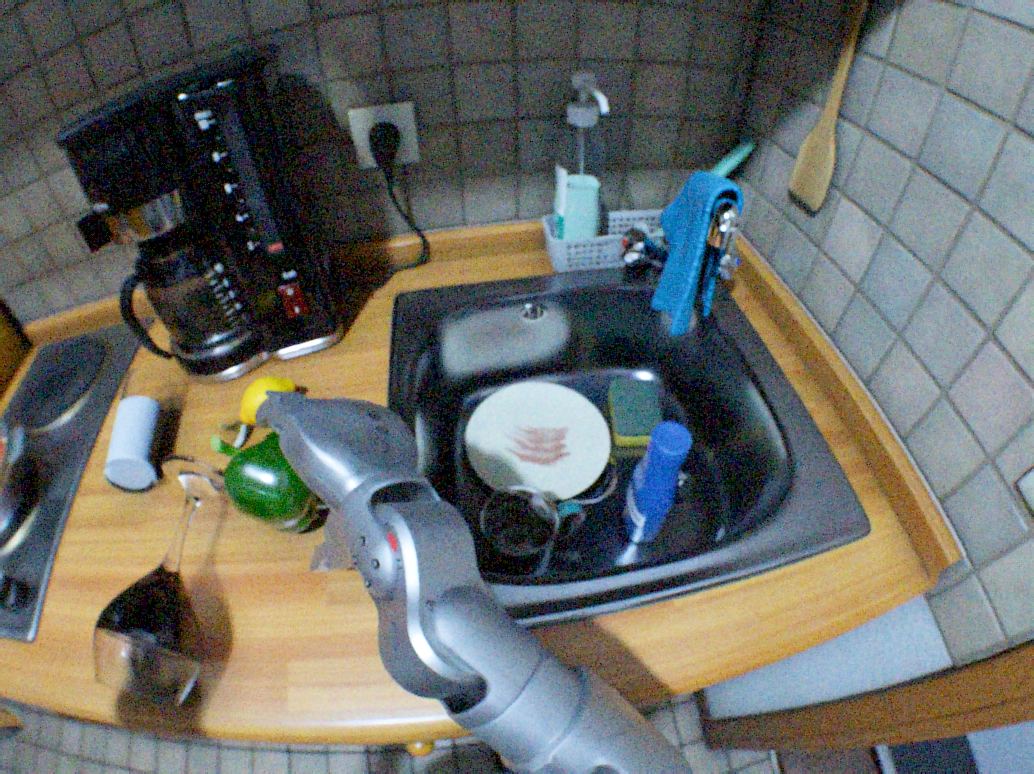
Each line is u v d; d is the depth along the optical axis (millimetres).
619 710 199
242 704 275
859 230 404
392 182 533
